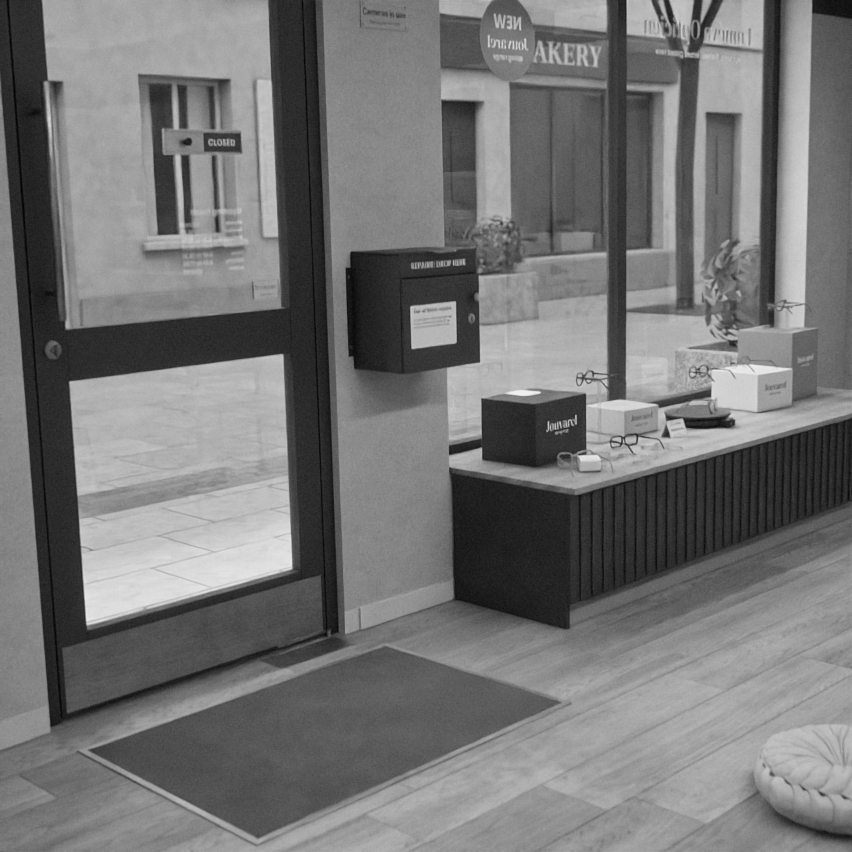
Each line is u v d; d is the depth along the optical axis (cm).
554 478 434.4
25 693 349.6
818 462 533.3
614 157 532.1
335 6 399.8
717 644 411.8
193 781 322.7
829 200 623.6
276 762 332.4
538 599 436.1
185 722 359.3
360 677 389.7
